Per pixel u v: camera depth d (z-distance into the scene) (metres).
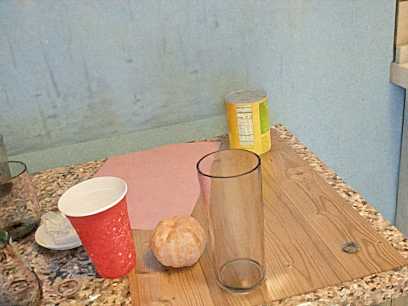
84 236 0.517
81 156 0.954
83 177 0.816
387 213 1.236
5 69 0.848
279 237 0.591
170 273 0.550
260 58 0.963
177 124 0.978
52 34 0.843
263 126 0.800
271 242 0.584
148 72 0.916
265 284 0.515
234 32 0.926
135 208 0.695
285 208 0.651
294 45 0.969
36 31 0.834
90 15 0.846
